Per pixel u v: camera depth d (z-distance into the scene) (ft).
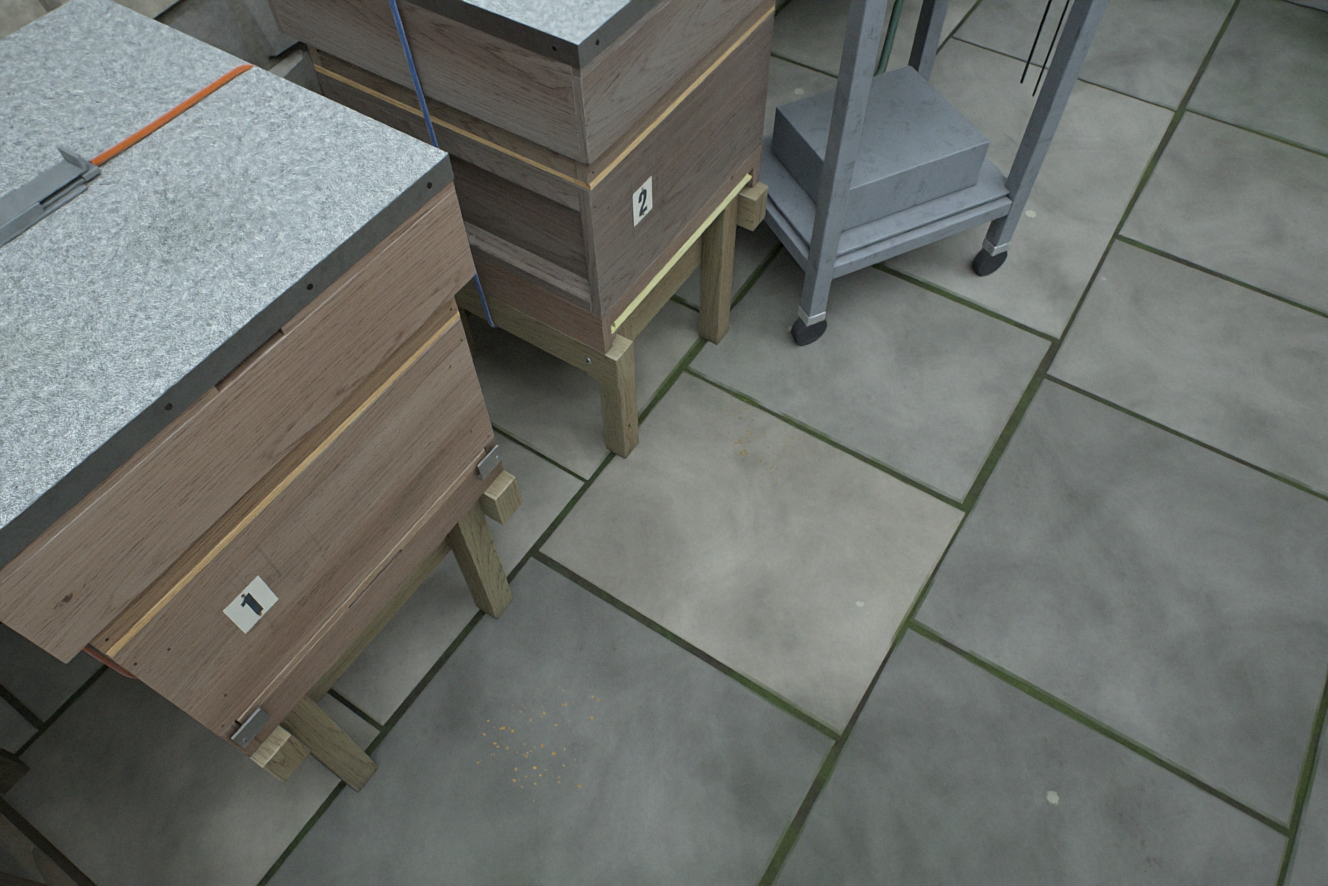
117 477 2.188
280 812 4.354
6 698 4.696
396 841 4.277
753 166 4.948
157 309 2.333
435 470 3.556
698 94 4.007
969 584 4.982
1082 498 5.280
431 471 3.534
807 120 5.572
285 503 2.871
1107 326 6.011
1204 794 4.356
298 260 2.427
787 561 5.069
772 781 4.411
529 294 4.412
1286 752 4.464
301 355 2.535
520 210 4.090
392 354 2.990
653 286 4.562
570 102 3.189
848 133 4.565
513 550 5.126
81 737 4.563
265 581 2.964
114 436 2.123
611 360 4.425
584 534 5.178
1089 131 7.135
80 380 2.206
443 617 4.903
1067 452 5.460
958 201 5.640
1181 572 5.011
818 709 4.603
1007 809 4.328
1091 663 4.726
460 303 4.882
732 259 5.456
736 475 5.388
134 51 2.970
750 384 5.767
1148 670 4.702
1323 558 5.049
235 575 2.823
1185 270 6.289
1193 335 5.961
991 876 4.167
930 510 5.244
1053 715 4.576
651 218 4.170
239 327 2.296
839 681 4.683
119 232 2.494
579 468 5.430
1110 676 4.686
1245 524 5.174
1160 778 4.399
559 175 3.628
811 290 5.509
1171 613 4.877
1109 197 6.707
